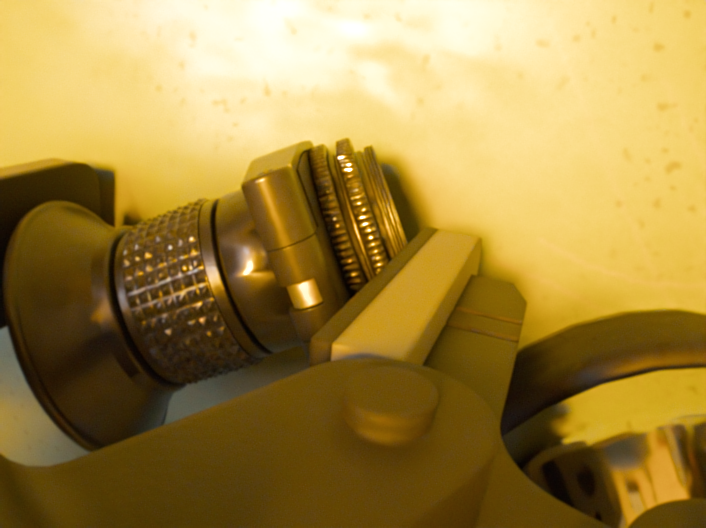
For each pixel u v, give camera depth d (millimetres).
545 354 85
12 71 92
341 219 64
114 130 92
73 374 65
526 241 87
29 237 68
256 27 84
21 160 97
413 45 82
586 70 79
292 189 53
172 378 74
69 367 65
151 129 91
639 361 76
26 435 115
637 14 75
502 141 84
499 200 86
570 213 85
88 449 67
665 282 85
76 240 72
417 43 81
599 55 78
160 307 67
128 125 92
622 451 63
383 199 66
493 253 88
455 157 85
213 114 89
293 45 84
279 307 68
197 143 91
